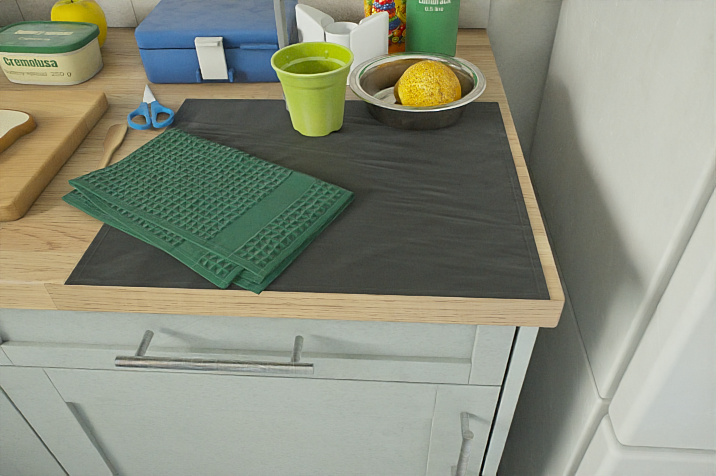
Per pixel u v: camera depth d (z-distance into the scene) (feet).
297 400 2.137
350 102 2.380
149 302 1.610
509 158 2.022
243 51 2.443
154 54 2.456
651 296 1.739
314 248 1.668
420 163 2.009
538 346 3.014
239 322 1.890
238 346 1.978
